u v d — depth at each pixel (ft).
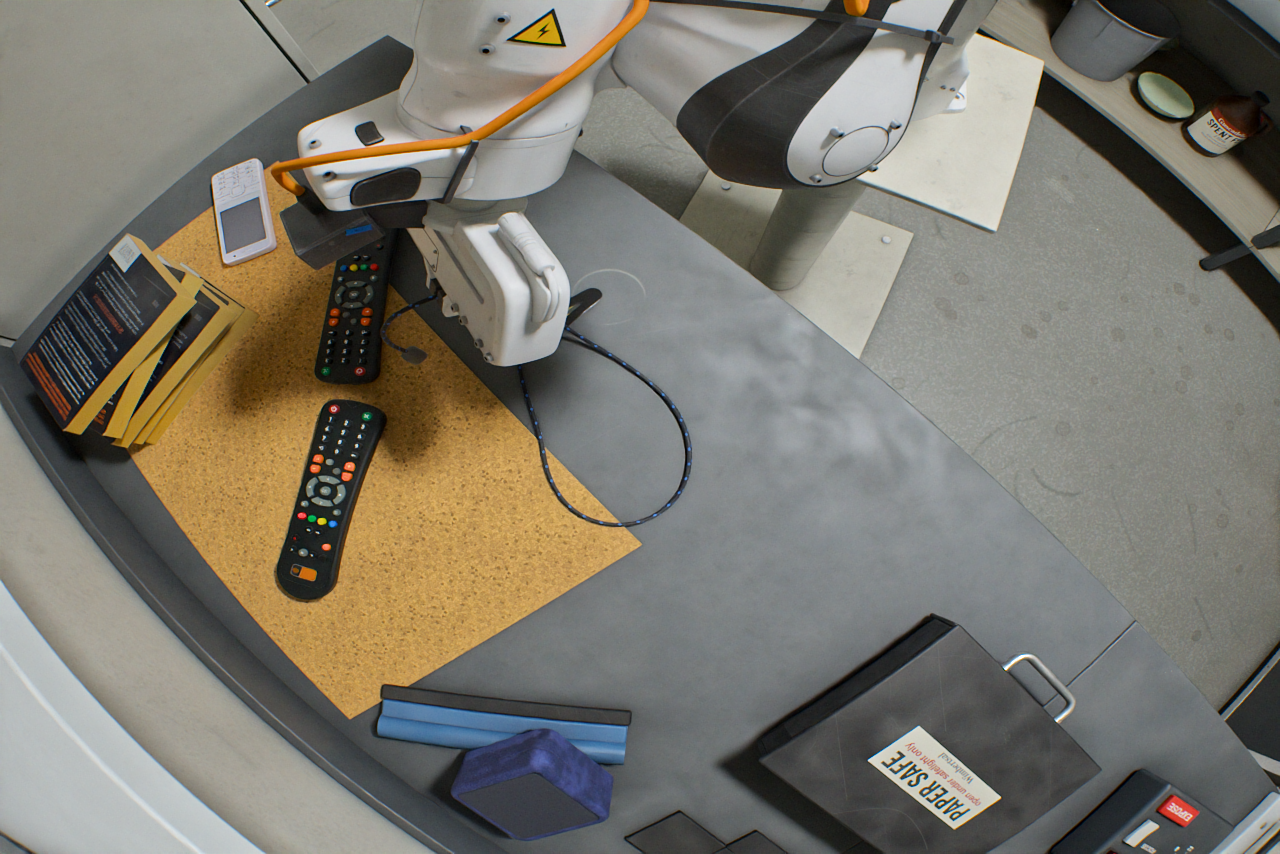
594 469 1.945
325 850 1.365
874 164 0.930
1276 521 4.646
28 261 1.872
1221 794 1.832
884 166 2.189
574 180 2.016
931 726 1.672
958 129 2.204
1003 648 1.898
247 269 1.990
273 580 1.911
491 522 1.925
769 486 1.940
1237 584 4.605
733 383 1.963
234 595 1.907
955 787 1.653
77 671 1.256
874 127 0.833
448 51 0.787
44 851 0.405
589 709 1.856
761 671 1.898
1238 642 4.561
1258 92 3.268
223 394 1.957
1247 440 4.705
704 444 1.950
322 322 1.973
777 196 4.816
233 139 2.043
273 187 2.014
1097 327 4.780
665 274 1.990
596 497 1.939
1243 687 4.476
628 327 1.977
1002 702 1.675
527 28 0.746
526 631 1.909
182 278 1.661
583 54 0.827
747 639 1.906
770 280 4.569
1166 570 4.623
